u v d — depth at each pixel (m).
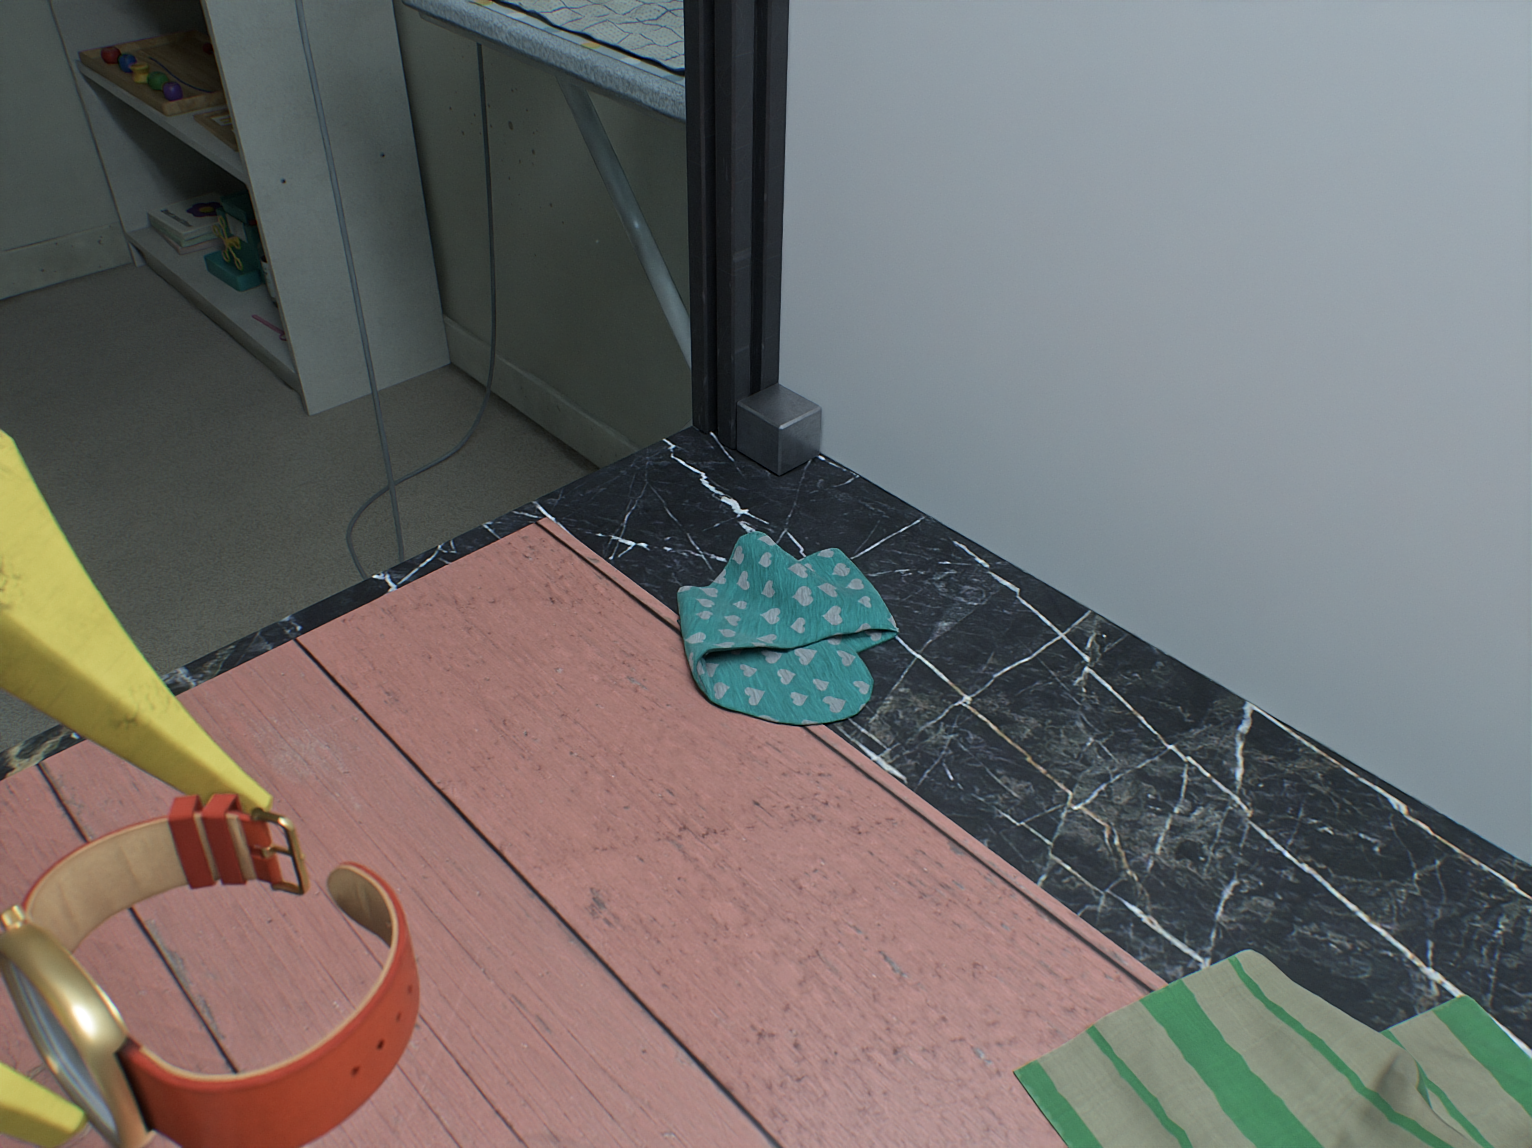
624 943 0.497
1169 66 0.502
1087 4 0.516
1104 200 0.550
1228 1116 0.439
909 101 0.607
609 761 0.572
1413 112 0.442
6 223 2.447
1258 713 0.605
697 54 0.645
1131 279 0.557
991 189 0.593
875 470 0.745
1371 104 0.452
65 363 2.304
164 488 2.001
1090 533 0.640
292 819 0.542
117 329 2.408
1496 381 0.461
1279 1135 0.435
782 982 0.484
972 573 0.686
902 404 0.703
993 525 0.690
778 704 0.598
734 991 0.481
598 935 0.499
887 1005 0.477
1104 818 0.553
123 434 2.122
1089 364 0.595
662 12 1.027
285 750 0.574
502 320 2.134
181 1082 0.199
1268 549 0.565
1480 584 0.499
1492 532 0.486
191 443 2.104
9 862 0.522
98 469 2.040
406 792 0.555
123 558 1.860
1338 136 0.465
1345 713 0.572
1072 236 0.571
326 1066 0.205
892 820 0.548
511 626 0.643
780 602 0.646
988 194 0.596
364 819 0.543
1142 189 0.534
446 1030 0.466
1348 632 0.553
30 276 2.510
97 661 0.252
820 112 0.653
